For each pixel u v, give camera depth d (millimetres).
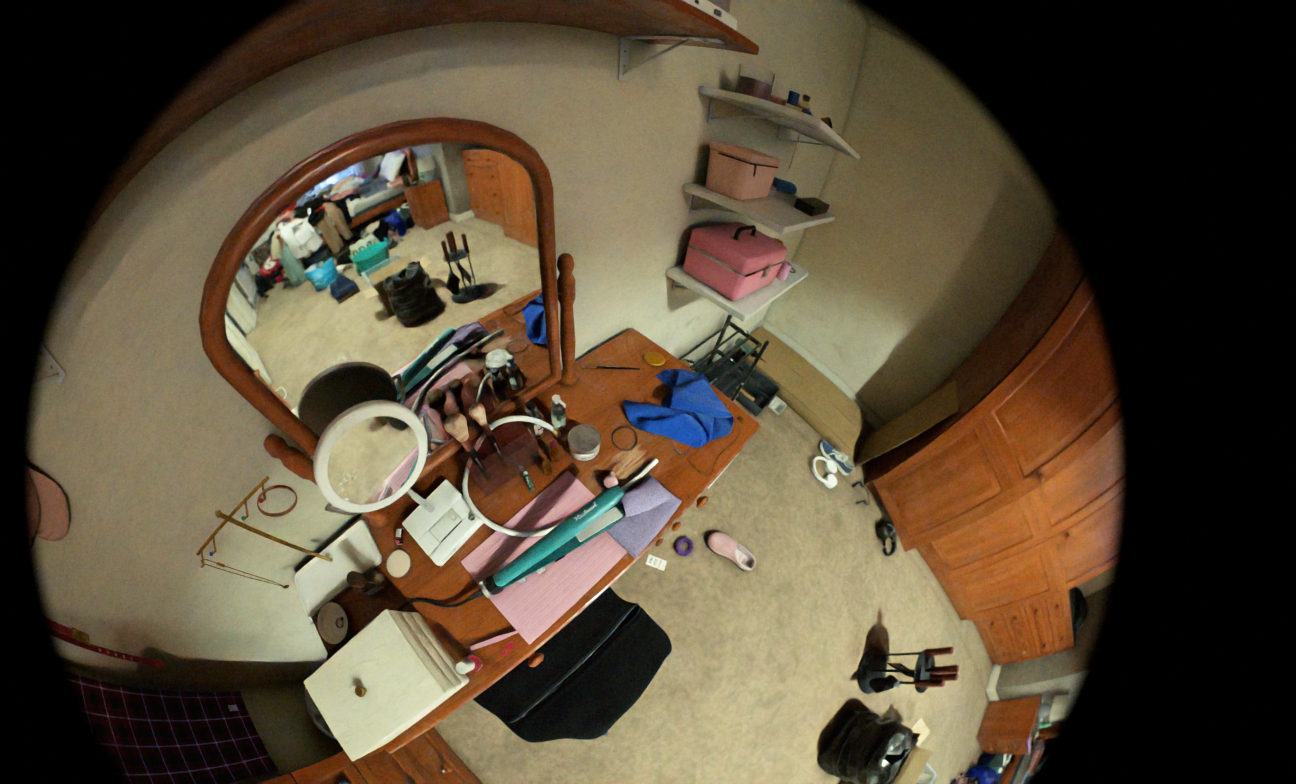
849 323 1402
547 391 734
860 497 1404
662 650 702
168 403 176
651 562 1294
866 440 1555
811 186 885
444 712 433
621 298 742
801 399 1594
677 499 606
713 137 441
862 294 1212
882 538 1248
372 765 532
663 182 501
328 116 121
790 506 1394
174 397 181
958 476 784
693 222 669
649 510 588
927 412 1020
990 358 558
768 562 1275
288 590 562
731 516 1379
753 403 1592
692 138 423
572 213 454
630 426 689
